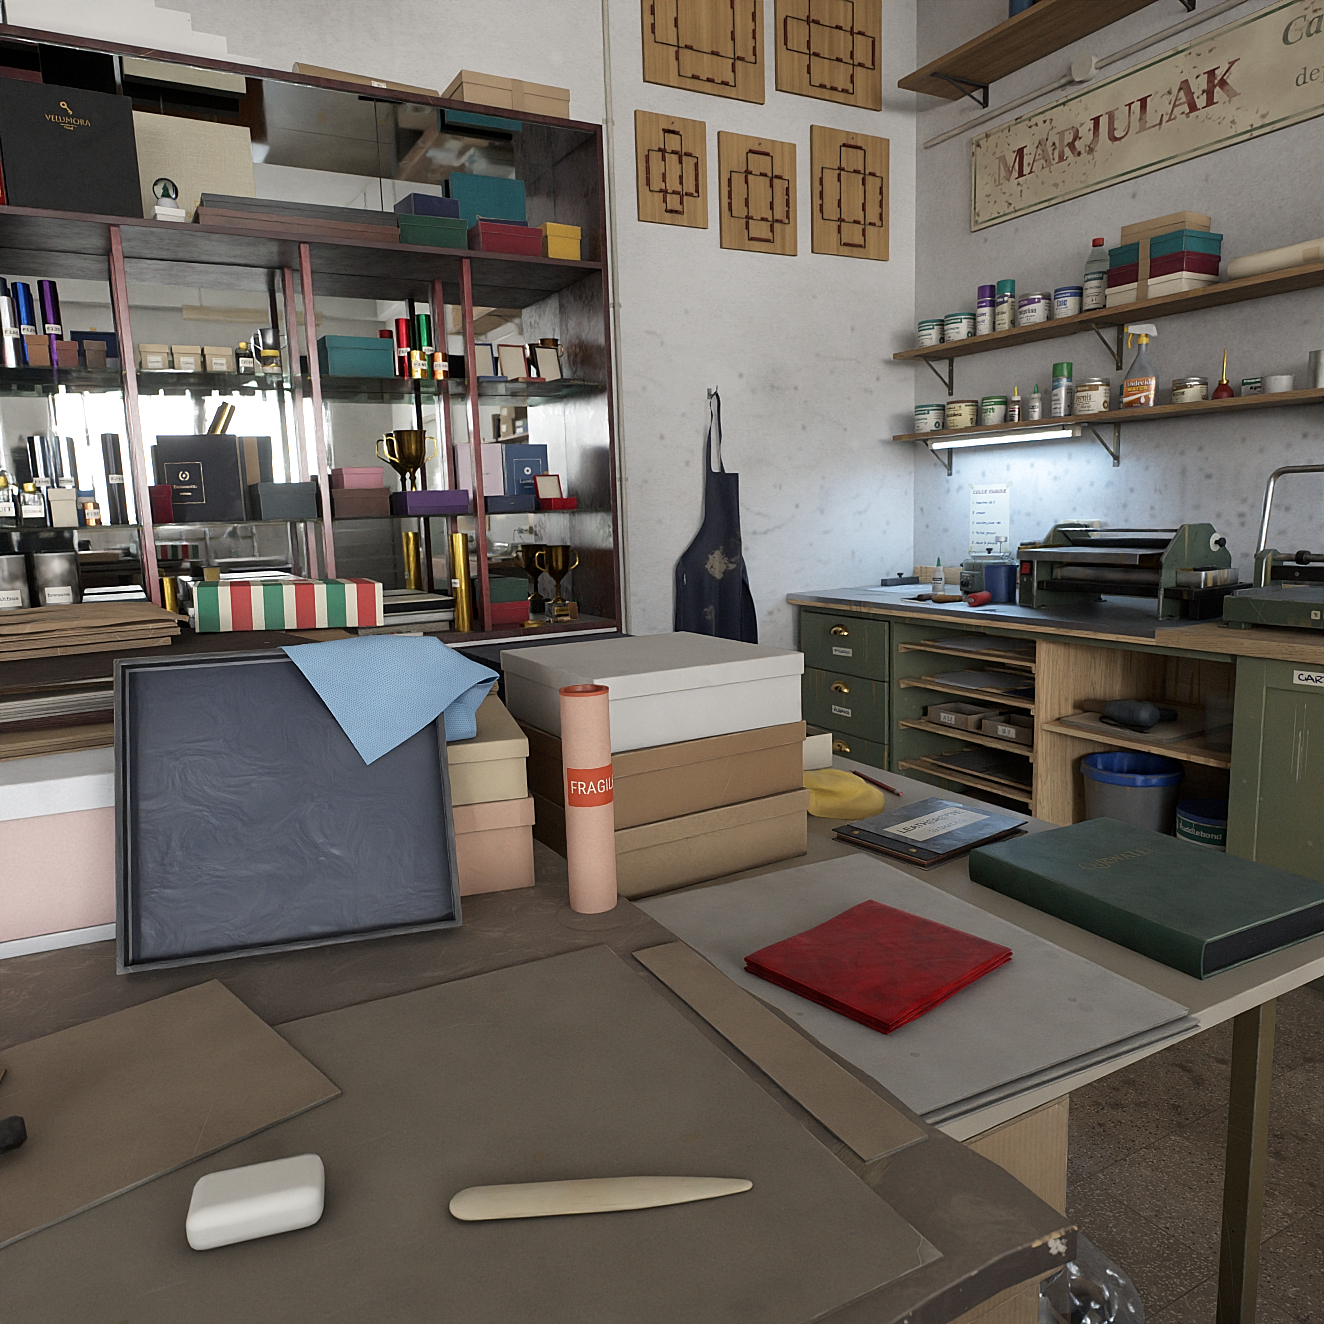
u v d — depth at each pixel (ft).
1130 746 9.073
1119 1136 6.184
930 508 13.691
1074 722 9.748
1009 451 12.410
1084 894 3.462
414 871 2.879
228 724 2.867
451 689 2.930
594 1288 1.523
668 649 4.398
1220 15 9.643
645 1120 1.935
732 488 12.119
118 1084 2.106
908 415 13.731
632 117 11.247
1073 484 11.646
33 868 2.784
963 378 12.936
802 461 12.955
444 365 9.593
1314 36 8.894
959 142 12.591
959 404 12.398
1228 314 9.874
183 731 2.834
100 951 2.804
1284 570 8.553
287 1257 1.608
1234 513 10.028
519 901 3.060
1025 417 12.144
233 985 2.572
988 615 10.036
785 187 12.251
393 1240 1.638
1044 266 11.682
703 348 12.044
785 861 4.236
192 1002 2.454
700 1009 2.352
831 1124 1.903
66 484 8.737
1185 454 10.414
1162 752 8.799
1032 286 11.858
